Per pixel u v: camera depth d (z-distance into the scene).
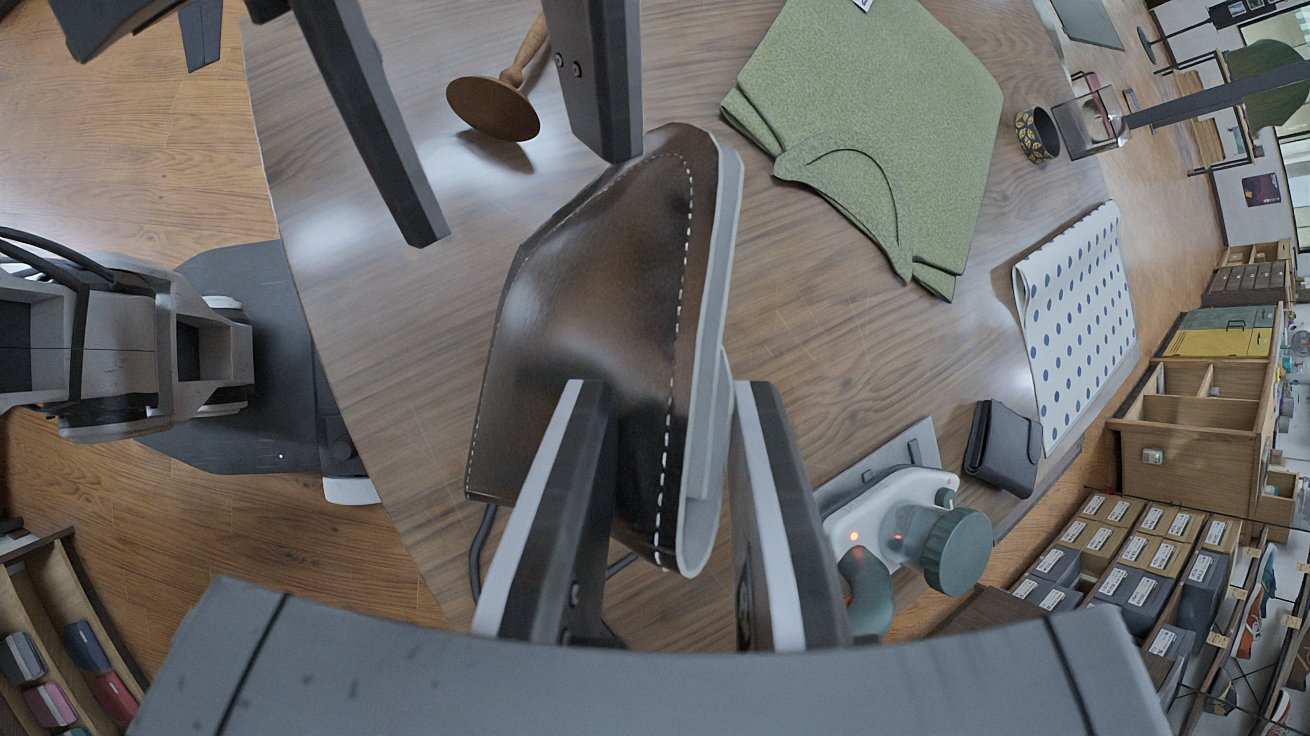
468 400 0.273
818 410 0.333
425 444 0.267
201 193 0.830
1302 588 0.532
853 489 0.337
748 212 0.314
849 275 0.337
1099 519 1.491
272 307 0.762
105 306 0.289
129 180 0.759
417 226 0.083
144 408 0.344
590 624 0.066
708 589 0.317
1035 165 0.410
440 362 0.268
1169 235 2.111
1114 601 1.114
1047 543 1.639
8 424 0.649
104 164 0.726
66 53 0.616
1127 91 1.955
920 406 0.361
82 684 0.635
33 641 0.467
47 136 0.638
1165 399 1.619
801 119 0.314
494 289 0.275
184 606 0.838
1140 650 0.798
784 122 0.309
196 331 0.545
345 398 0.254
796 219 0.324
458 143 0.264
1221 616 0.911
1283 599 0.697
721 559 0.318
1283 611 0.674
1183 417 1.528
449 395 0.270
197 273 0.711
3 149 0.570
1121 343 0.476
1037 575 1.465
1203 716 0.686
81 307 0.253
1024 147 0.400
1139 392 1.814
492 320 0.275
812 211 0.327
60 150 0.664
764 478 0.065
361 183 0.250
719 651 0.322
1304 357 1.201
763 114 0.304
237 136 0.845
